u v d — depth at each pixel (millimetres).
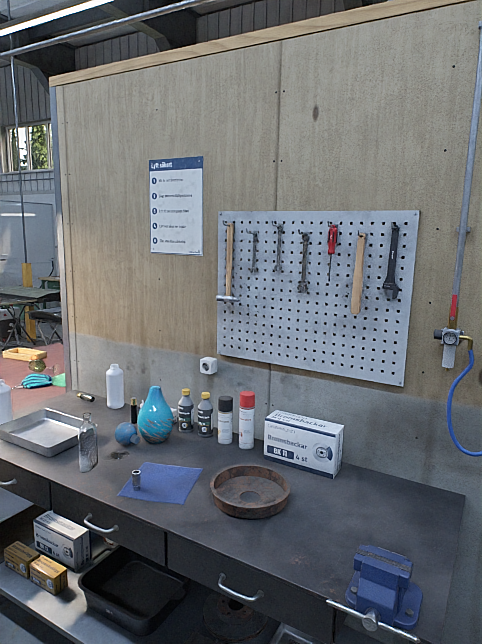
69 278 2479
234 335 1981
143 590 2070
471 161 1410
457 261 1473
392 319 1633
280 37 1691
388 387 1695
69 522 2267
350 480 1695
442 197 1507
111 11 5617
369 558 1075
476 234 1475
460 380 1567
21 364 3473
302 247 1762
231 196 1902
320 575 1222
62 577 2058
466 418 1576
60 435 2006
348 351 1734
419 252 1569
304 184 1736
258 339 1924
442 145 1484
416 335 1617
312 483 1670
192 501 1544
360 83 1580
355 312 1643
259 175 1824
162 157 2047
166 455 1856
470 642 1689
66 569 2073
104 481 1656
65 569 2068
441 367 1591
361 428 1773
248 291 1912
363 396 1749
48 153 9269
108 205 2254
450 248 1519
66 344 2572
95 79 2171
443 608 1122
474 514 1612
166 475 1703
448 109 1460
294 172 1749
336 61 1609
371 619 1002
